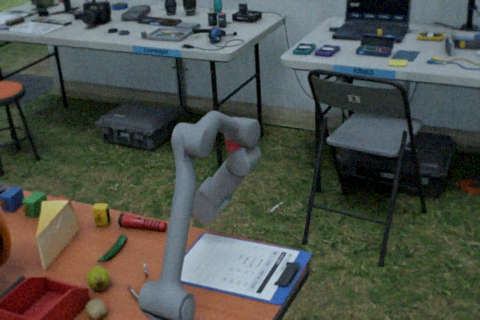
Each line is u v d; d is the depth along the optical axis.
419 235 3.227
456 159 3.883
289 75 4.275
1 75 4.301
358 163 3.558
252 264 1.808
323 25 3.748
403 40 3.437
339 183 3.713
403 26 3.577
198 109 4.679
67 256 1.896
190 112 4.695
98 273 1.723
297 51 3.321
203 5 4.331
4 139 4.487
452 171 3.761
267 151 4.076
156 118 4.209
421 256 3.078
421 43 3.379
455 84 2.976
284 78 4.298
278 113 4.421
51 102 5.033
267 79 4.354
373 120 3.306
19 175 3.988
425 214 3.348
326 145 4.102
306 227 3.197
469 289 2.851
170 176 3.894
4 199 2.113
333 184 3.706
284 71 4.278
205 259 1.840
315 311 2.784
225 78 4.486
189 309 1.469
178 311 1.451
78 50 4.923
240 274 1.772
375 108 2.900
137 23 4.003
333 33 3.606
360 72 3.143
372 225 3.324
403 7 3.570
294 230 3.326
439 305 2.773
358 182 3.630
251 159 1.687
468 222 3.302
